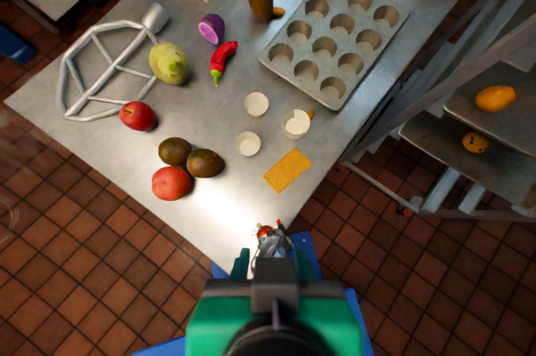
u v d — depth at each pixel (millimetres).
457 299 1345
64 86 589
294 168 562
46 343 1297
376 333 1308
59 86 582
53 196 1442
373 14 614
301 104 601
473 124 595
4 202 1435
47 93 599
